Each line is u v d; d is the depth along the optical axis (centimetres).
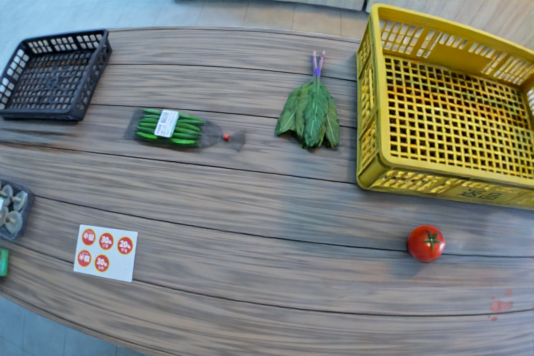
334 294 50.9
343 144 60.0
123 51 70.7
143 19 175.9
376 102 48.3
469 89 62.3
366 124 55.0
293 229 55.0
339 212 55.6
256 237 54.8
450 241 52.7
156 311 50.9
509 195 47.9
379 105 45.4
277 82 65.2
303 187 57.4
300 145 60.0
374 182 51.9
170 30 72.0
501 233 52.3
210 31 71.1
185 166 59.7
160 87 66.2
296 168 58.7
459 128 58.8
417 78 63.9
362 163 55.3
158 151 61.0
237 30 70.9
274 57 67.5
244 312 50.6
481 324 46.8
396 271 51.6
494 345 44.9
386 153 42.5
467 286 49.6
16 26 190.4
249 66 66.9
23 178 60.5
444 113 61.1
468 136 58.2
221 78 66.1
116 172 59.9
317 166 58.7
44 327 117.2
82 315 50.6
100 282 52.7
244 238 54.8
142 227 56.0
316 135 58.8
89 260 54.0
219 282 52.4
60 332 116.7
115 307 51.1
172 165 59.8
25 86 69.3
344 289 51.1
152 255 54.2
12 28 190.3
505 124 58.9
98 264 53.7
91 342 115.6
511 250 51.0
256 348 48.4
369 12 170.4
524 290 47.8
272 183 57.9
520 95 61.7
